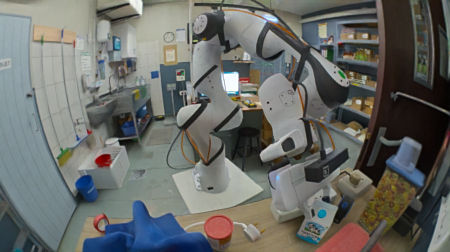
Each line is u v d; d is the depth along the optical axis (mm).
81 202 1163
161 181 1693
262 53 399
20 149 461
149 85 3270
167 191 1550
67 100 1125
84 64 1481
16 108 428
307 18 3261
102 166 1509
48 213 619
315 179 219
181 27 3089
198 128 562
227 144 1668
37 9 377
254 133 1836
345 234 117
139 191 1505
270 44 355
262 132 2374
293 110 304
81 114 1482
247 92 3490
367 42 1687
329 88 260
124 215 1170
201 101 616
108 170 1381
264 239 312
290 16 3544
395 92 366
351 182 393
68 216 883
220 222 294
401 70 327
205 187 676
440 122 313
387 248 173
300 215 359
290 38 311
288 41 313
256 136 1796
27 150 545
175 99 3679
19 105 462
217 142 630
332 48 2899
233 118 582
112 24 2149
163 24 2951
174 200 1438
